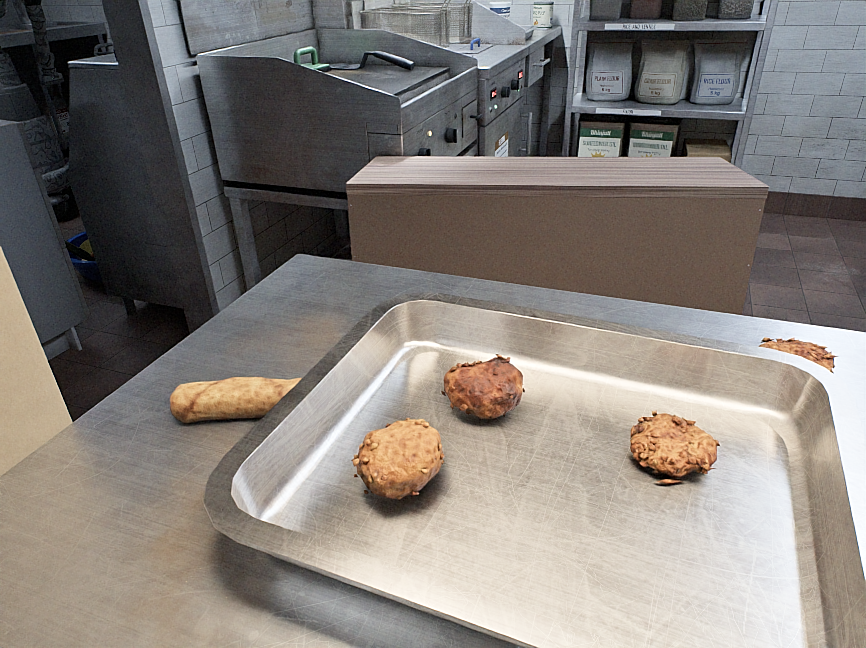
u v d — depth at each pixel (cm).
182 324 252.4
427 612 29.9
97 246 242.5
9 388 40.4
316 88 172.0
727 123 323.3
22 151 204.4
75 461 41.0
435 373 47.9
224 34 192.0
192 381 48.3
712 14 303.3
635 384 45.6
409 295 50.9
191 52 180.5
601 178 141.8
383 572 28.2
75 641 30.2
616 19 293.6
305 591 32.1
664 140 310.3
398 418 43.4
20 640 30.3
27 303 215.8
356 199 143.1
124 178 220.5
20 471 40.4
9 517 37.0
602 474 38.2
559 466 38.9
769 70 306.0
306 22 231.2
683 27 279.3
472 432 41.9
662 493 36.8
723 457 39.2
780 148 320.3
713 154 302.4
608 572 32.3
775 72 305.5
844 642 27.4
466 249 144.8
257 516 35.4
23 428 41.7
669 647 28.8
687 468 36.9
